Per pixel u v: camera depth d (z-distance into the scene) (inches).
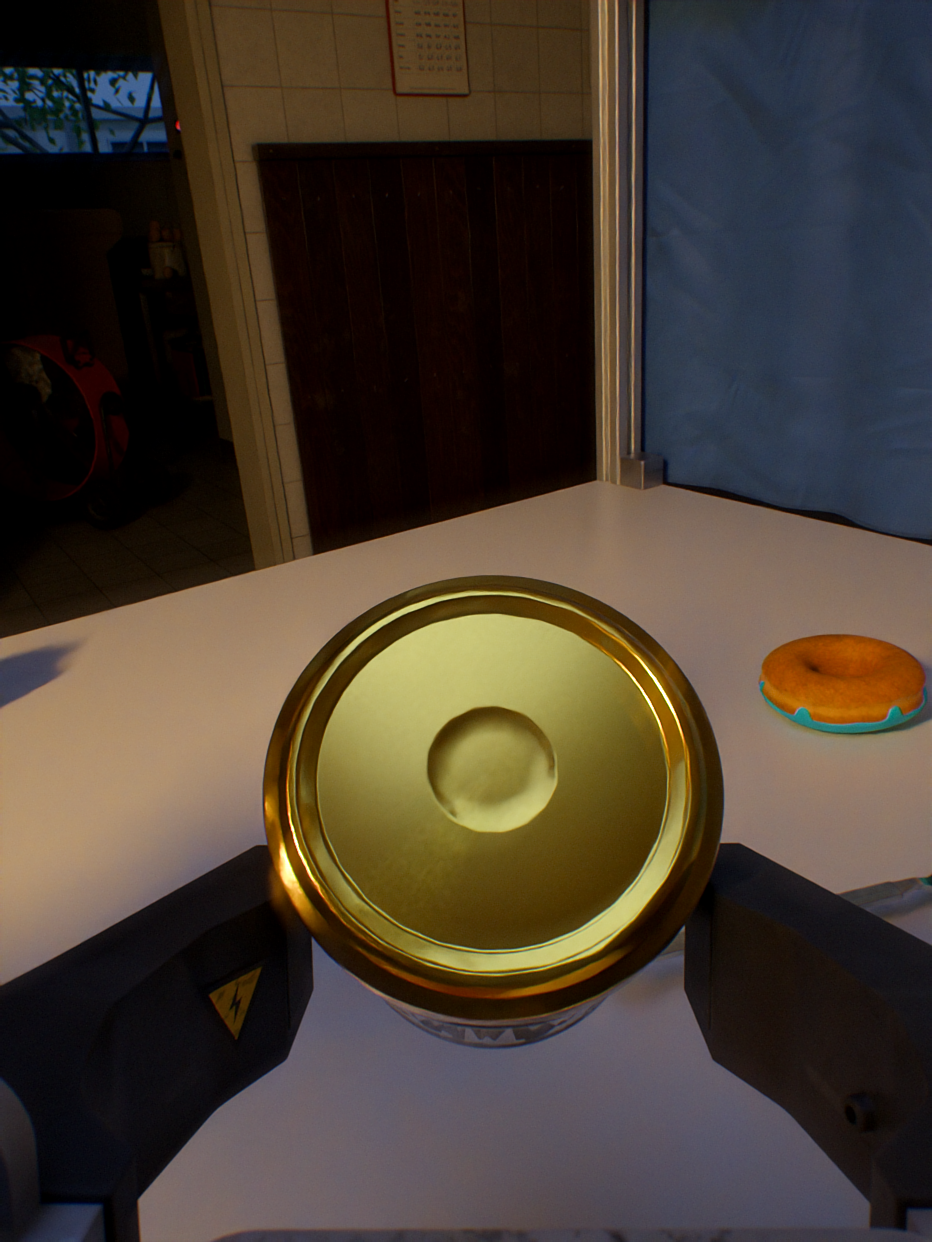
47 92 348.27
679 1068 13.54
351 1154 12.62
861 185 32.68
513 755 5.27
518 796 5.16
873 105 31.50
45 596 119.03
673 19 36.77
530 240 100.04
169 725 24.58
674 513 39.24
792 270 35.44
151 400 278.00
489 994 4.68
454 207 93.76
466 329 98.83
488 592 5.75
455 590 5.78
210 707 25.40
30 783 22.31
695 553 34.36
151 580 122.05
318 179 85.16
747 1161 12.14
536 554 35.51
